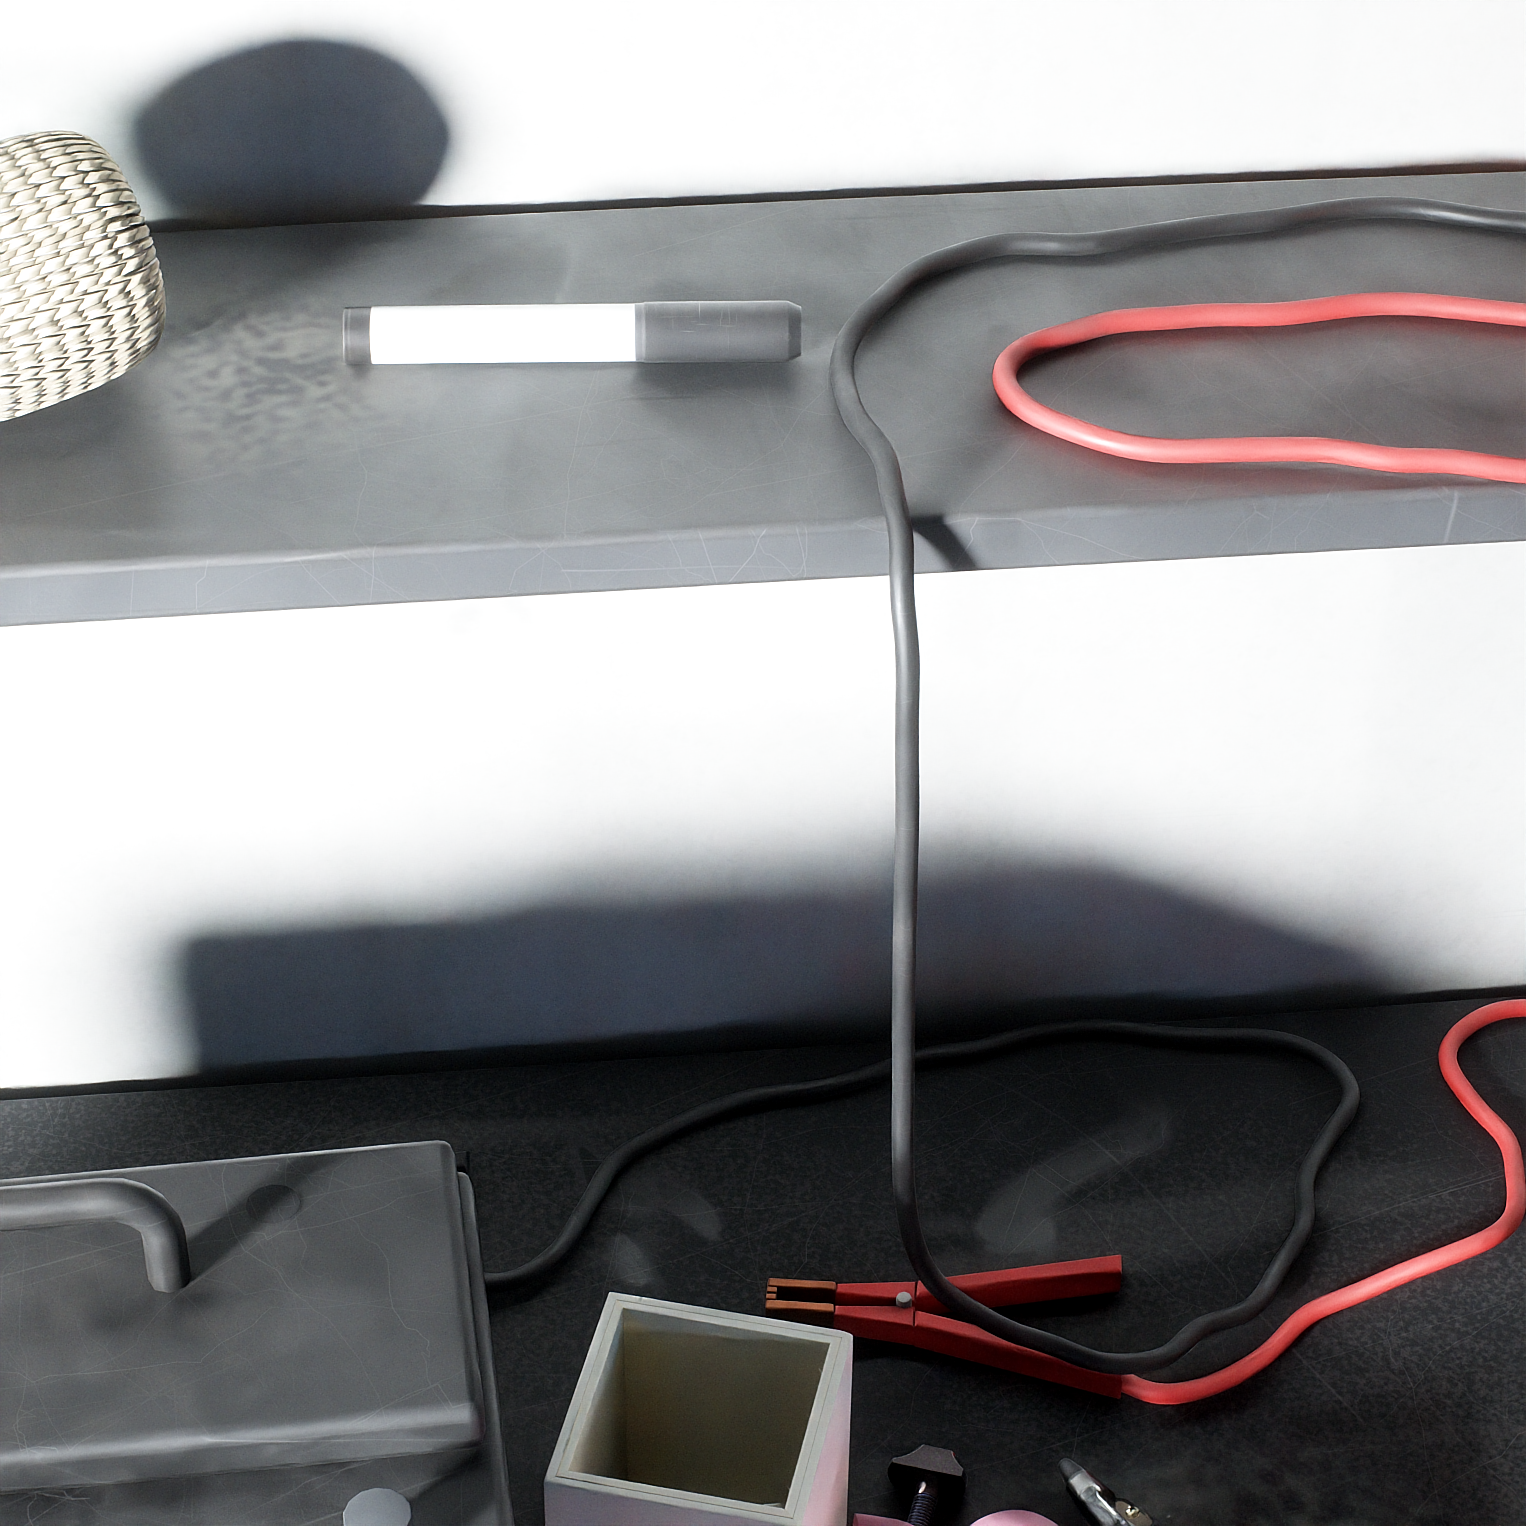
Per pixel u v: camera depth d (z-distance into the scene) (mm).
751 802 1264
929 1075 1307
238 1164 991
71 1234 967
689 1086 1300
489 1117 1285
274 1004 1295
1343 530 976
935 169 1117
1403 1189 1260
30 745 1211
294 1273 957
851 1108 1291
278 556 940
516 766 1242
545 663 1216
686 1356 1075
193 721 1213
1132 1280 1222
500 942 1290
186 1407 916
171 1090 1294
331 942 1281
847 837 1279
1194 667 1251
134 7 1050
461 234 1084
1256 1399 1177
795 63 1088
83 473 970
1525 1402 1177
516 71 1079
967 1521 1133
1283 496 969
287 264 1068
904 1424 1166
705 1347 1071
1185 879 1311
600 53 1078
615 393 1008
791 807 1268
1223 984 1346
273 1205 978
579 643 1213
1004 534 963
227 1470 918
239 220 1098
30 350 953
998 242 1072
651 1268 1224
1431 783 1297
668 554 954
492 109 1086
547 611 1203
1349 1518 1135
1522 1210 1215
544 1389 1177
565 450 982
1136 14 1092
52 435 986
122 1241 966
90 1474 910
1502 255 1082
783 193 1116
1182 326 1039
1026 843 1291
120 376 1013
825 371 1019
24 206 948
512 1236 1235
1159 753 1273
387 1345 936
